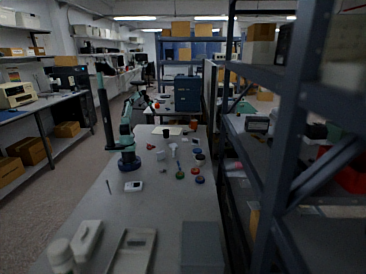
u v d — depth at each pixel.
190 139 1.929
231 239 1.630
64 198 2.302
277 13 1.497
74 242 0.838
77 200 2.272
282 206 0.672
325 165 0.666
